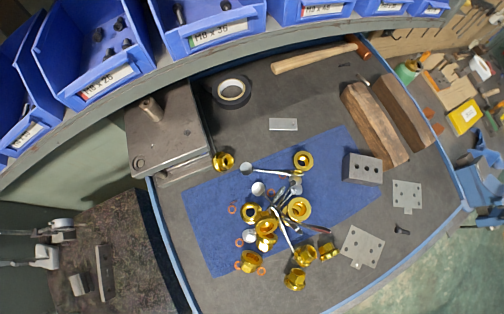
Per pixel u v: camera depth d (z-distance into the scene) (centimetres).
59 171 45.2
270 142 38.3
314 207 34.8
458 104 59.7
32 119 12.1
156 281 41.0
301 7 16.2
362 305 113.4
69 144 39.3
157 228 50.9
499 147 56.0
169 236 33.2
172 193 35.3
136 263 42.0
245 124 39.3
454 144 55.1
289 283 28.3
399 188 36.1
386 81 37.8
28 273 36.3
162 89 29.4
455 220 47.3
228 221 33.9
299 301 30.3
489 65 70.6
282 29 17.6
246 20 15.9
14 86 14.3
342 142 38.4
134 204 46.1
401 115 37.3
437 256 121.2
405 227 33.9
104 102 15.8
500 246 119.1
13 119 14.0
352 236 33.5
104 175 62.3
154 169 26.3
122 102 17.2
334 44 46.9
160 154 26.3
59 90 12.6
